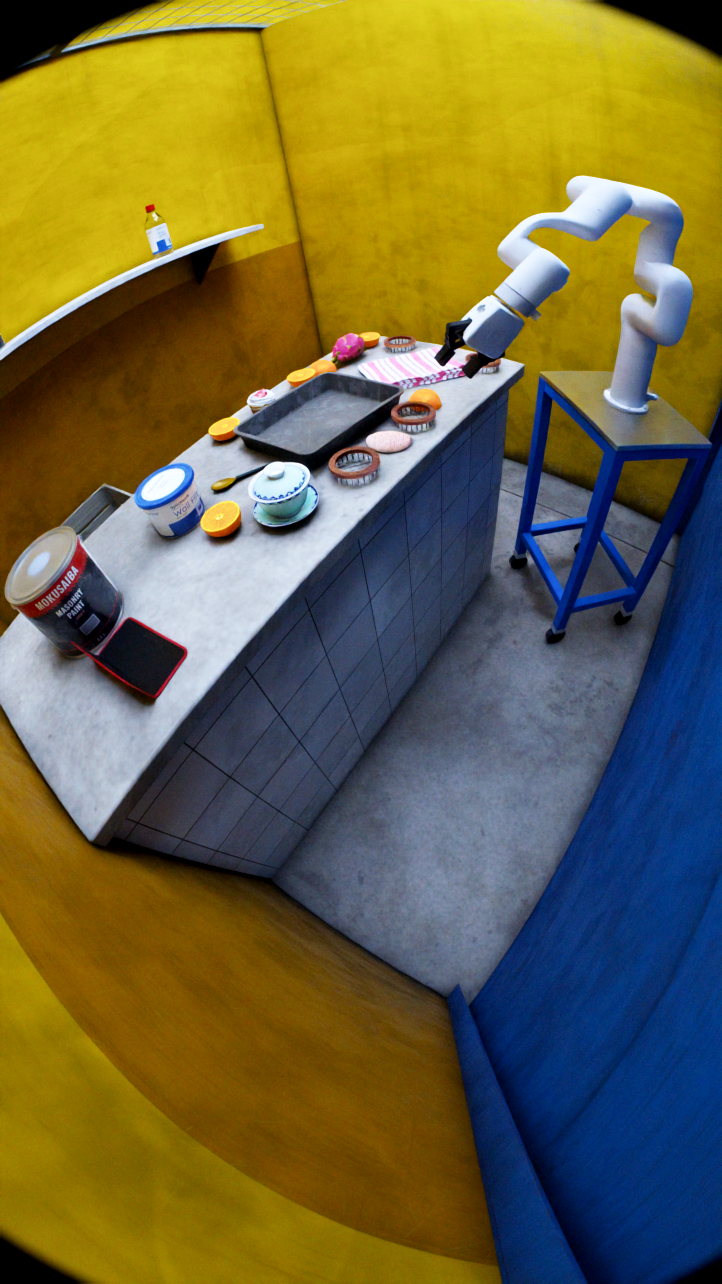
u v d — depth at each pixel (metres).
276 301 1.681
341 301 1.773
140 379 1.396
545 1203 0.109
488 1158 0.215
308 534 0.705
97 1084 0.133
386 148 0.929
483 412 0.912
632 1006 0.316
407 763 1.382
